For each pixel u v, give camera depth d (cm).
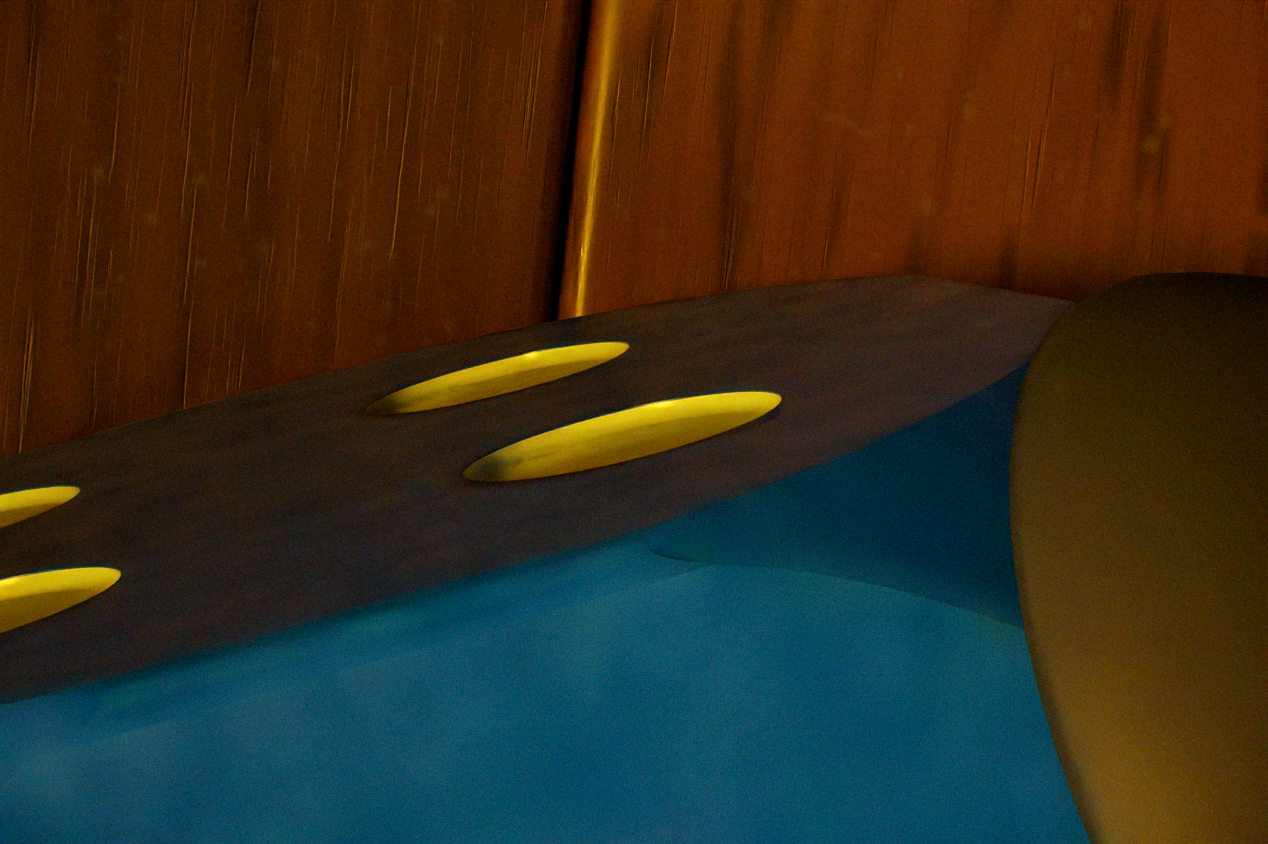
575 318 21.3
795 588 13.4
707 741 13.4
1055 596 11.3
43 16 21.2
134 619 14.2
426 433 17.7
